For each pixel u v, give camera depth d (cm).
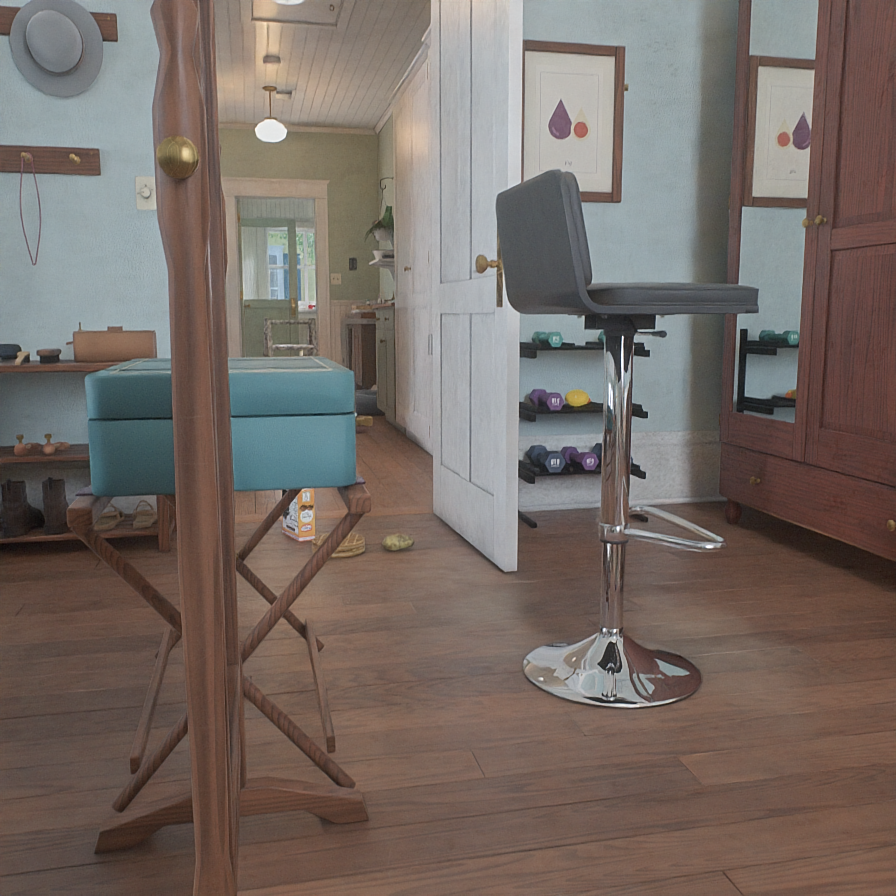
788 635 212.0
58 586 252.5
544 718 168.3
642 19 335.1
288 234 1115.6
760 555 283.7
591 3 330.0
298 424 134.2
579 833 130.7
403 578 259.4
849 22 248.1
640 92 339.0
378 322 642.9
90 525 126.1
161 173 65.8
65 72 289.6
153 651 202.9
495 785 144.2
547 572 265.3
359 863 123.7
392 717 169.0
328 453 135.9
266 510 352.2
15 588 250.7
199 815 73.9
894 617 224.6
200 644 71.4
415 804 138.6
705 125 346.6
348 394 135.8
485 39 260.0
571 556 282.9
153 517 301.5
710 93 345.2
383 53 674.0
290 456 134.7
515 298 189.7
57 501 283.7
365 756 153.8
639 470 329.7
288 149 929.1
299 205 1234.4
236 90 781.7
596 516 340.0
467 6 275.1
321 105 837.4
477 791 142.4
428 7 574.7
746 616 225.7
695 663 195.1
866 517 247.8
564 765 150.6
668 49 339.0
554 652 193.6
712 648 203.7
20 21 287.4
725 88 346.2
